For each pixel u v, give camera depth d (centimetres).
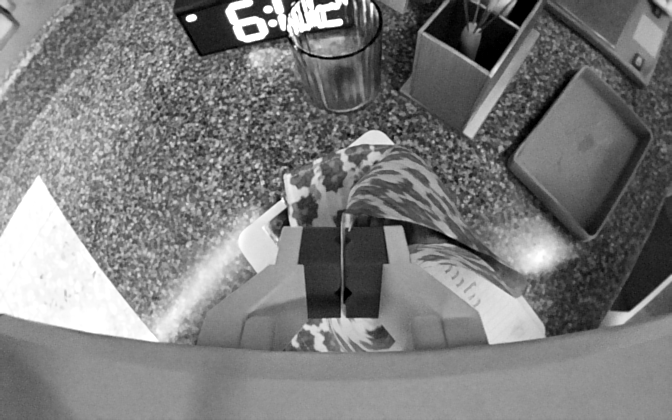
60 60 36.7
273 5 31.5
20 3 28.8
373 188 16.1
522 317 28.0
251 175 33.6
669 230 79.4
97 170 35.9
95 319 32.7
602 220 27.1
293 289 8.5
